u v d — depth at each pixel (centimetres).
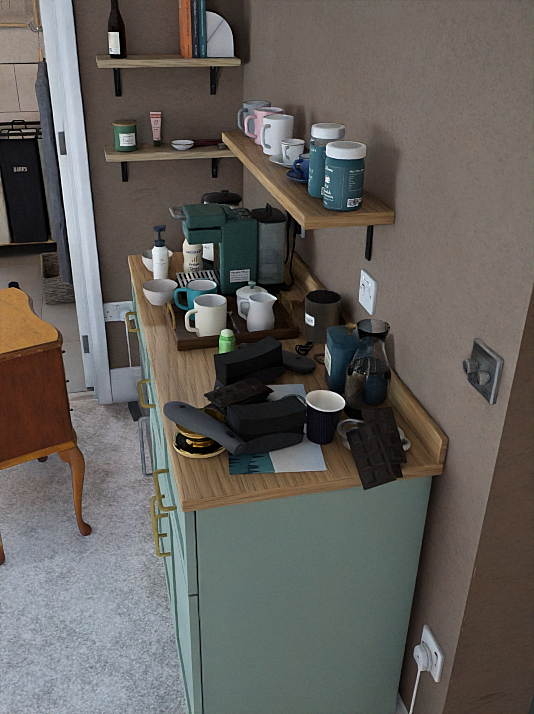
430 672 155.4
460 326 126.8
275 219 199.6
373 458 135.0
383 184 153.6
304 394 159.6
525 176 103.5
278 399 157.6
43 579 229.5
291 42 208.2
